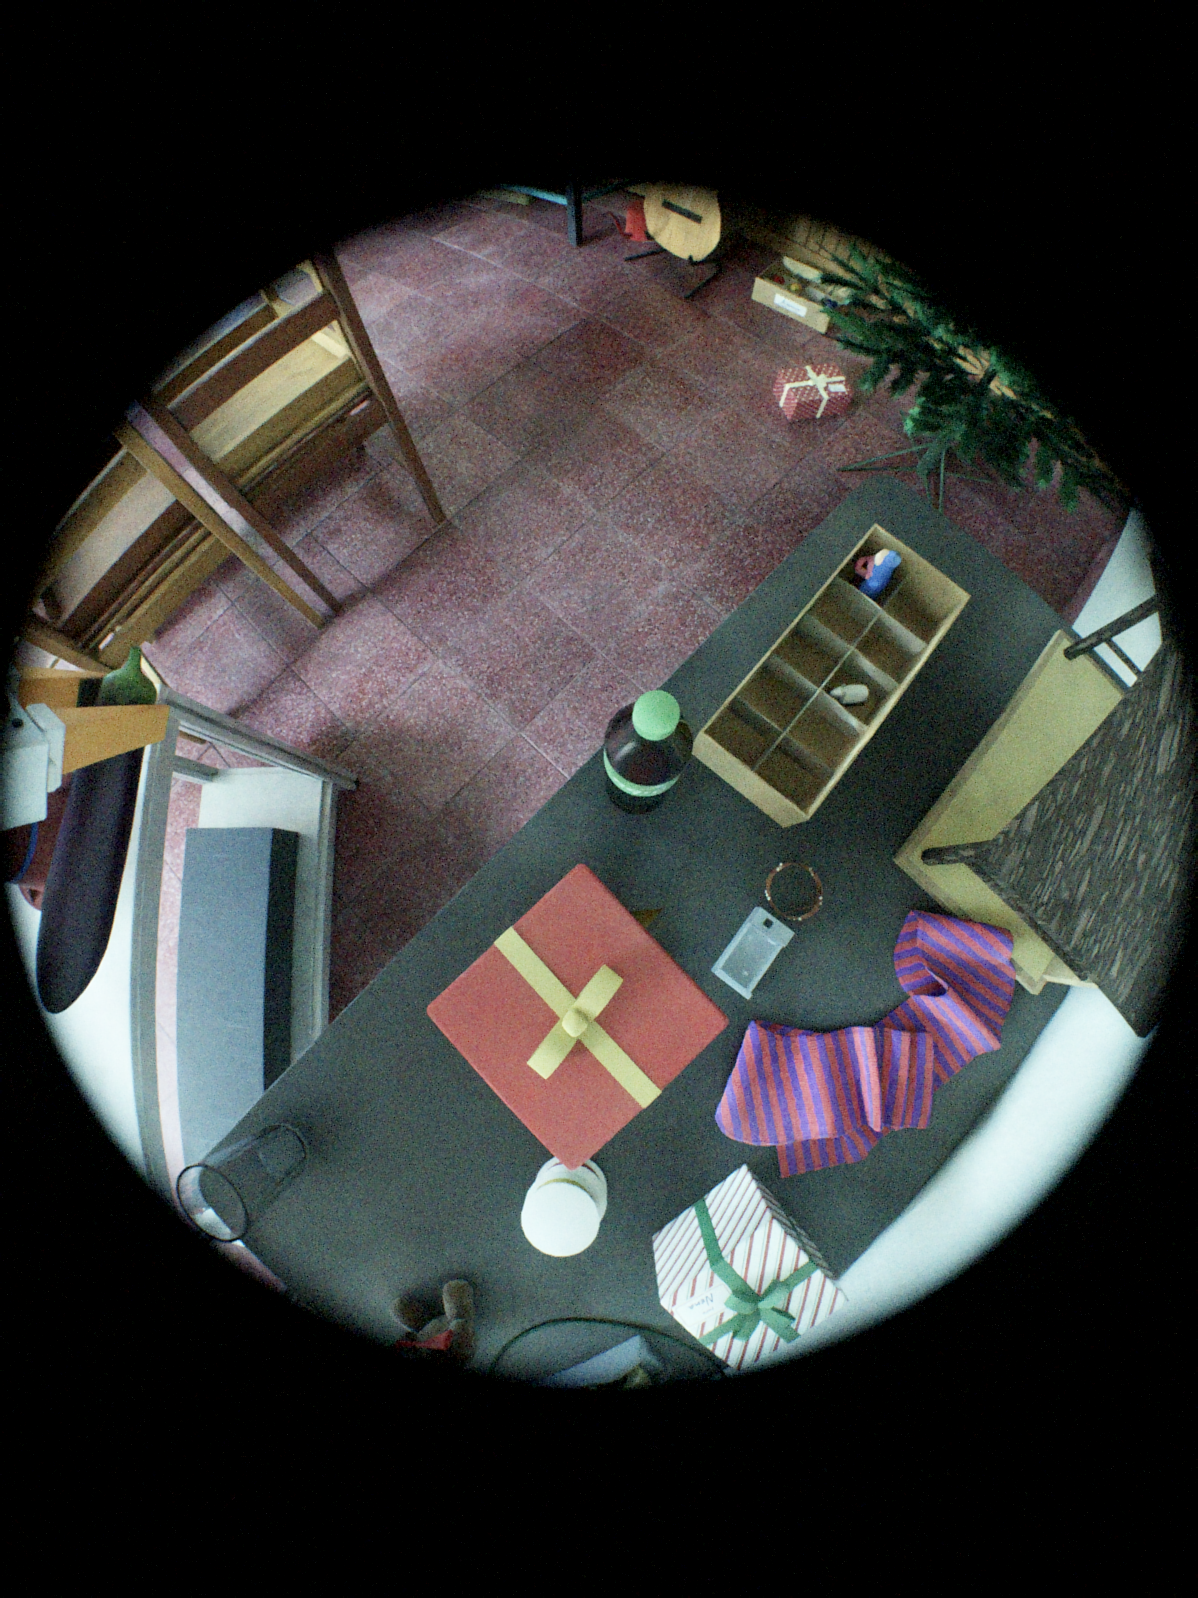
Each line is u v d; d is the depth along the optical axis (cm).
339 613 141.7
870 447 150.8
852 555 54.2
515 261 169.7
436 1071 51.0
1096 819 34.7
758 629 59.5
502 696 136.4
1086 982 44.4
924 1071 48.9
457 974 52.8
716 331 160.6
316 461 103.8
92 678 26.7
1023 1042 50.4
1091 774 34.6
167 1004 122.0
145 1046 61.3
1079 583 141.9
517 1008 39.9
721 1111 48.8
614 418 153.1
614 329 161.0
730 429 152.0
